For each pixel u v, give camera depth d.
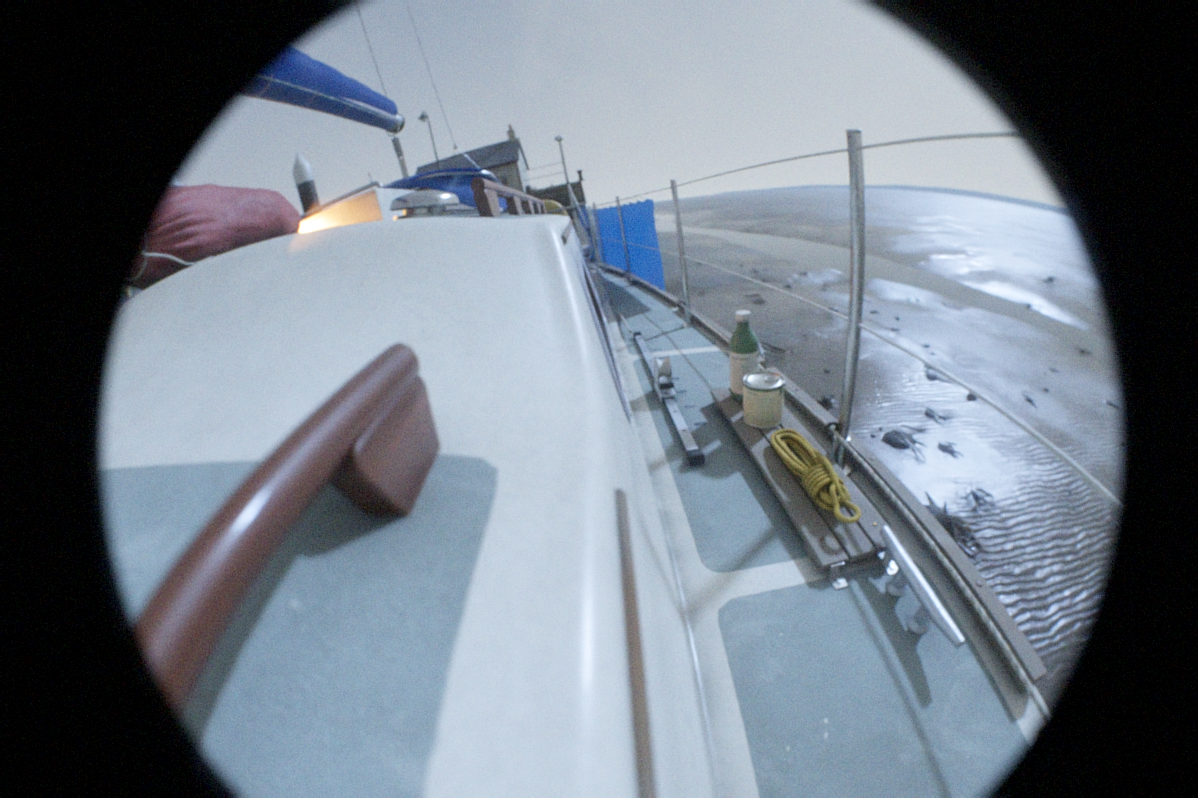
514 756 0.129
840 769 0.325
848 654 0.444
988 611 0.402
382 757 0.112
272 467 0.129
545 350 0.442
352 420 0.178
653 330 1.745
